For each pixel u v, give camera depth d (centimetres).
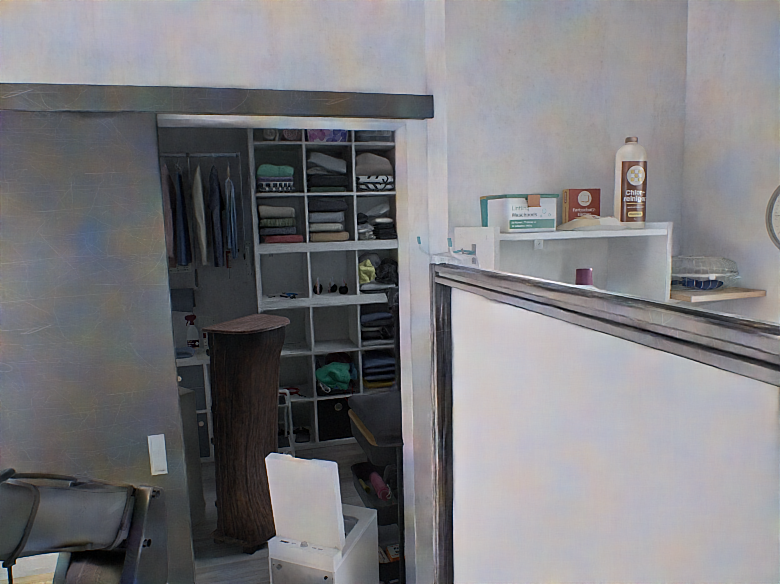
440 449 62.5
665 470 28.9
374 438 210.3
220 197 378.3
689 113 186.7
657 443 29.4
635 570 31.7
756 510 23.4
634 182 161.5
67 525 42.1
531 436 43.7
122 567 49.0
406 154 183.1
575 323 33.1
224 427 262.9
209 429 368.5
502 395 48.7
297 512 175.7
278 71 168.4
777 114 155.4
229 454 262.8
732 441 24.5
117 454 163.0
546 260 179.9
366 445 223.7
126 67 157.0
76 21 152.0
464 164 169.1
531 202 148.2
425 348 193.2
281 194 362.0
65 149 149.3
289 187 365.1
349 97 166.4
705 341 23.8
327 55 171.7
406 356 198.1
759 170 162.3
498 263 145.0
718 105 174.9
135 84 158.2
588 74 176.7
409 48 178.4
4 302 149.9
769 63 156.6
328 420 392.7
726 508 25.0
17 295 150.5
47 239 150.9
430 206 184.7
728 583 25.0
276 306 369.6
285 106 161.7
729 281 160.8
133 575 48.2
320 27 170.1
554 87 174.0
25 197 148.1
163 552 52.8
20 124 145.6
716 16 173.0
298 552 172.9
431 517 202.4
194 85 162.5
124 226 155.8
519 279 42.7
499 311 48.4
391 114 170.5
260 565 255.0
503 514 49.9
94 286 155.6
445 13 161.5
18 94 142.9
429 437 198.0
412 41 178.4
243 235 395.5
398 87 179.1
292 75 169.7
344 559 175.6
